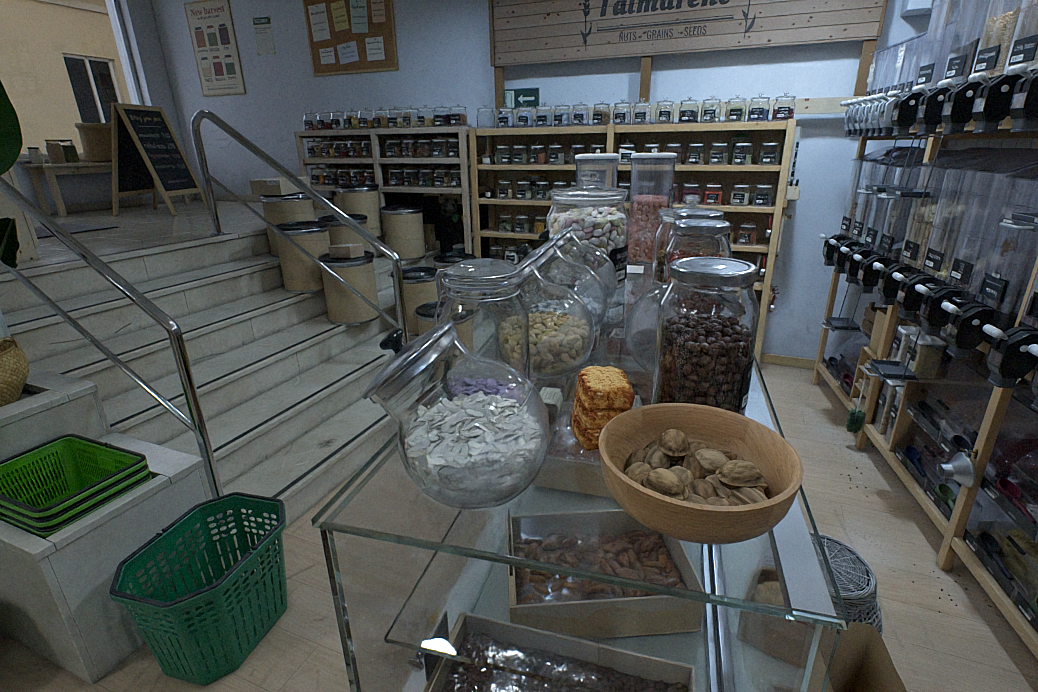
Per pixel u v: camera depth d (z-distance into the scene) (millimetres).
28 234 2723
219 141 5458
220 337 2916
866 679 657
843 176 3493
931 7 2966
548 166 3893
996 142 2632
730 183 3737
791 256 3771
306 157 5104
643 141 3865
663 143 3818
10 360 1921
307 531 2361
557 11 3713
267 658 1777
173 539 1821
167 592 1798
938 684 1663
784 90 3460
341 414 3012
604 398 574
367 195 4199
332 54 4617
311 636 1854
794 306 3874
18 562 1579
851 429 2906
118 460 1879
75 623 1626
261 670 1736
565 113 3766
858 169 3197
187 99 5434
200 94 5347
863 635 651
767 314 3964
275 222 3572
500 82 4044
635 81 3780
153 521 1814
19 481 1842
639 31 3560
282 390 2903
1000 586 1802
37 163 4421
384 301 3891
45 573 1535
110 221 4205
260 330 3156
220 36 5007
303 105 4920
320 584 2074
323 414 2919
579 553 1011
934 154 2376
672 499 407
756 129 3309
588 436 581
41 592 1590
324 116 4872
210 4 4930
